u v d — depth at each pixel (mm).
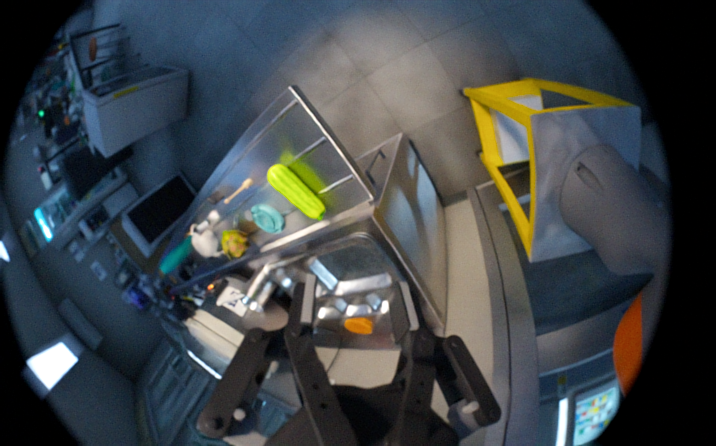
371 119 1171
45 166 1261
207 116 1502
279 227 656
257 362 80
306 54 1021
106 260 2467
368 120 1180
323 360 885
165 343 2568
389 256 534
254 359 81
